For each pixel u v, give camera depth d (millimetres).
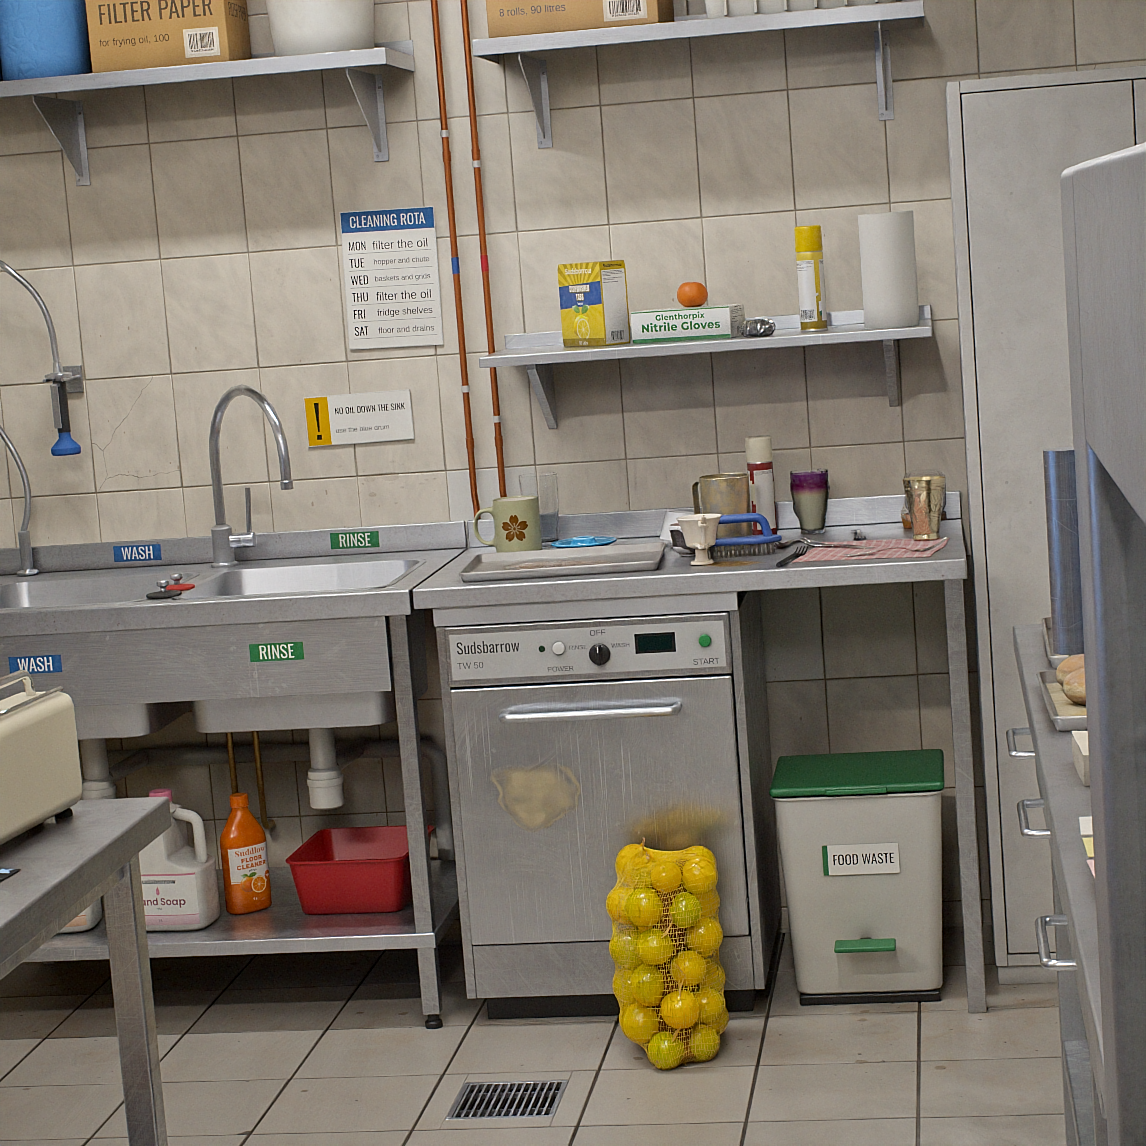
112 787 5419
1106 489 902
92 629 5072
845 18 5044
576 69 5429
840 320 5416
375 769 5710
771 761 5584
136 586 5533
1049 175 4884
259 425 5635
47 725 3040
